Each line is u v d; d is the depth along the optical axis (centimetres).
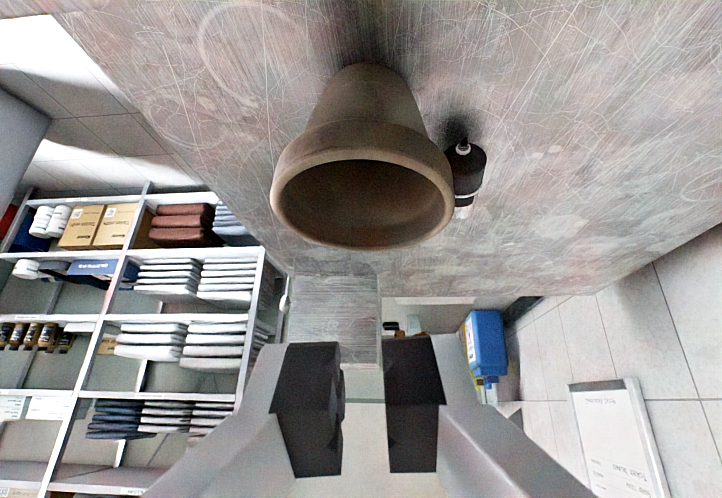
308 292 59.5
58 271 216.2
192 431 161.7
